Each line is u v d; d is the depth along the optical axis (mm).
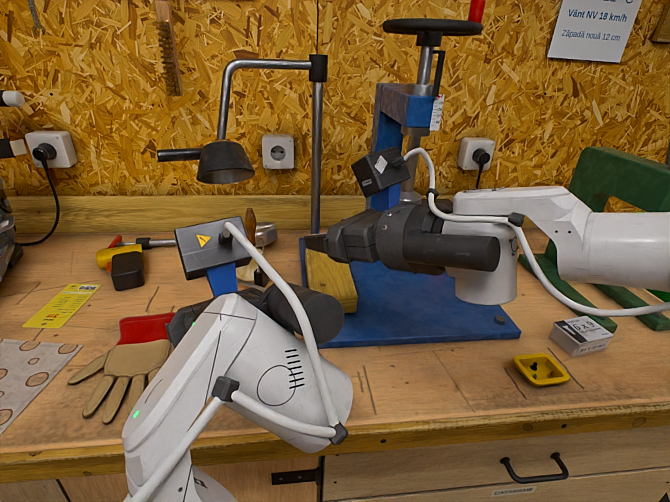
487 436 540
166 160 689
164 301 740
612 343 681
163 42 769
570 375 608
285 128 955
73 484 538
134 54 839
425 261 391
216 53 857
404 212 447
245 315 239
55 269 826
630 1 899
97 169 951
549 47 933
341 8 842
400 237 436
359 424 514
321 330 251
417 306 728
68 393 540
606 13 905
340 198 1022
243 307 242
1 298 728
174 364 233
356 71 909
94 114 889
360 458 588
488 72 945
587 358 645
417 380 587
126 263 785
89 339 638
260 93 908
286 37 857
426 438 525
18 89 847
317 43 878
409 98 589
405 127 629
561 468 629
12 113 868
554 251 886
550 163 1088
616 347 672
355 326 668
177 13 812
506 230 374
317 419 250
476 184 1014
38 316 684
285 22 843
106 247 923
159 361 584
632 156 711
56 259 864
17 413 506
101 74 851
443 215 385
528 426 540
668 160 671
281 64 714
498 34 905
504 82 962
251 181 1012
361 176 454
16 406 515
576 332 649
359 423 515
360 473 609
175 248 932
